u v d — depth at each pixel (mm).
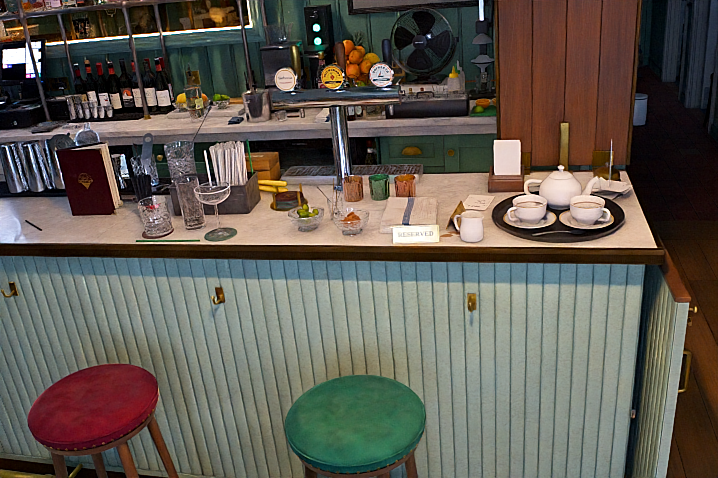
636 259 1649
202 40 4148
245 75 3980
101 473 2051
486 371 1949
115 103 4145
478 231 1747
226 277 2008
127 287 2104
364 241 1834
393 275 1885
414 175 2214
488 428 2030
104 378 1862
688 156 5427
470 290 1853
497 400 1983
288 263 1942
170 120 3913
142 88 3944
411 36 3735
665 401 1701
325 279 1939
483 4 3573
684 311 1588
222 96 3887
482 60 3650
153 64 4321
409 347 1972
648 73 8443
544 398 1945
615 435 1947
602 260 1669
